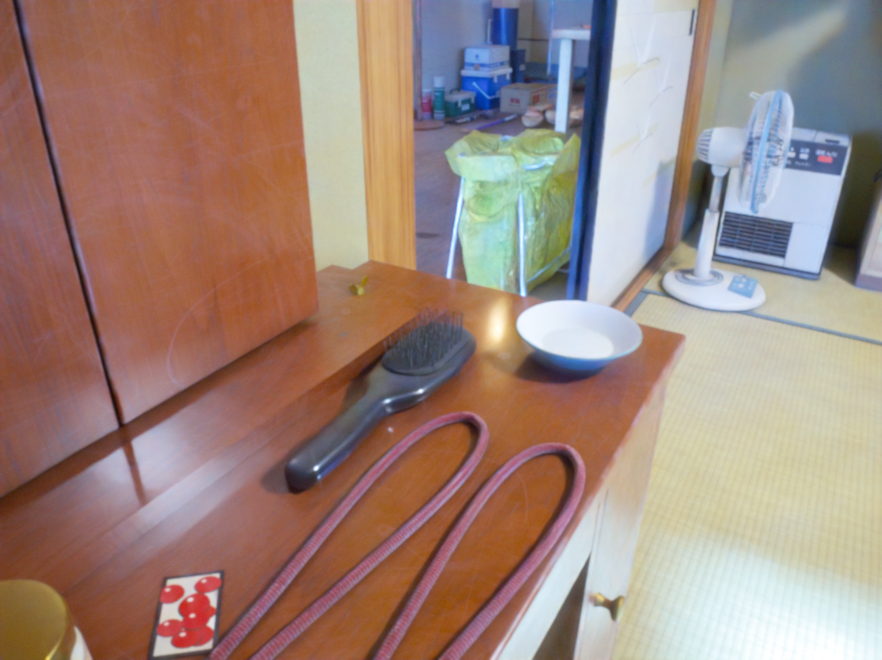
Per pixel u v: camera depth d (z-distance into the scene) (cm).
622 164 181.6
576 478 44.0
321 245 74.2
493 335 63.1
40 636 27.2
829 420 155.0
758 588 111.5
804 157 216.9
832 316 204.4
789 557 117.5
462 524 40.2
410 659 32.7
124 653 32.7
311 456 44.1
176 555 38.7
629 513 64.6
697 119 239.5
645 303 212.7
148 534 40.2
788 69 248.3
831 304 212.2
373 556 37.9
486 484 43.4
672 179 242.6
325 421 50.8
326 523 40.2
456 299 70.3
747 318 203.1
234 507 42.4
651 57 182.0
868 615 105.7
